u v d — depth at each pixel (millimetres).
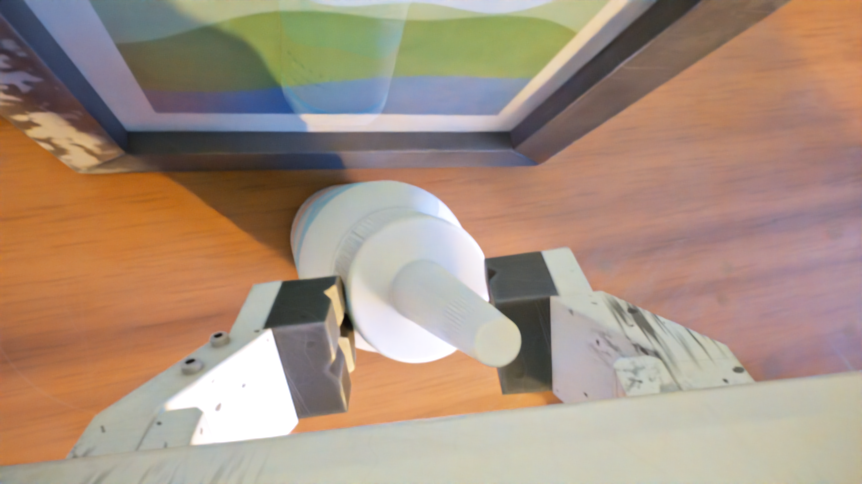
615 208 247
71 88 130
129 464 52
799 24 263
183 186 201
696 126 254
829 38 269
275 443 52
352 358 102
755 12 120
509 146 208
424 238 103
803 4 263
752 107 261
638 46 134
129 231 198
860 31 273
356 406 225
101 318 198
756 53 259
